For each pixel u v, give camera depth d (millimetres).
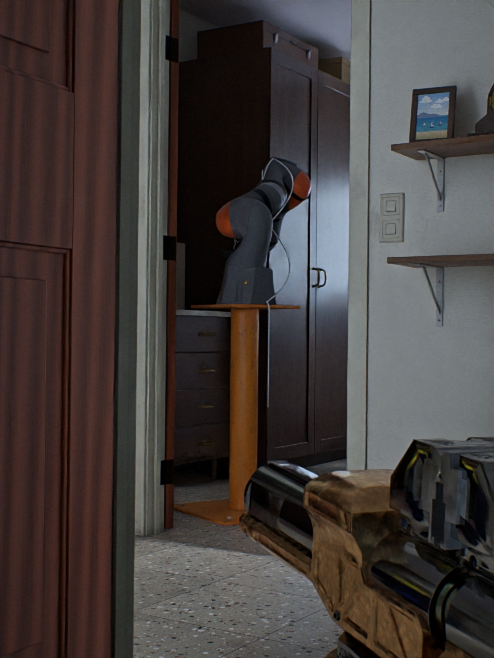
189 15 5532
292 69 5291
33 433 1475
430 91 2966
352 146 3187
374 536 1881
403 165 3105
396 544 1845
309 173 5467
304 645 2367
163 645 2356
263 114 5126
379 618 1821
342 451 5945
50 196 1498
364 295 3157
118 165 1695
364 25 3170
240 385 4103
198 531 3723
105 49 1608
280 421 5216
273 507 2316
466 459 1578
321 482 2021
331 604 2000
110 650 1626
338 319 5762
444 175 3033
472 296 2980
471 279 2983
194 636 2428
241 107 5199
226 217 4114
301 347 5400
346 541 1921
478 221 2973
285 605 2716
